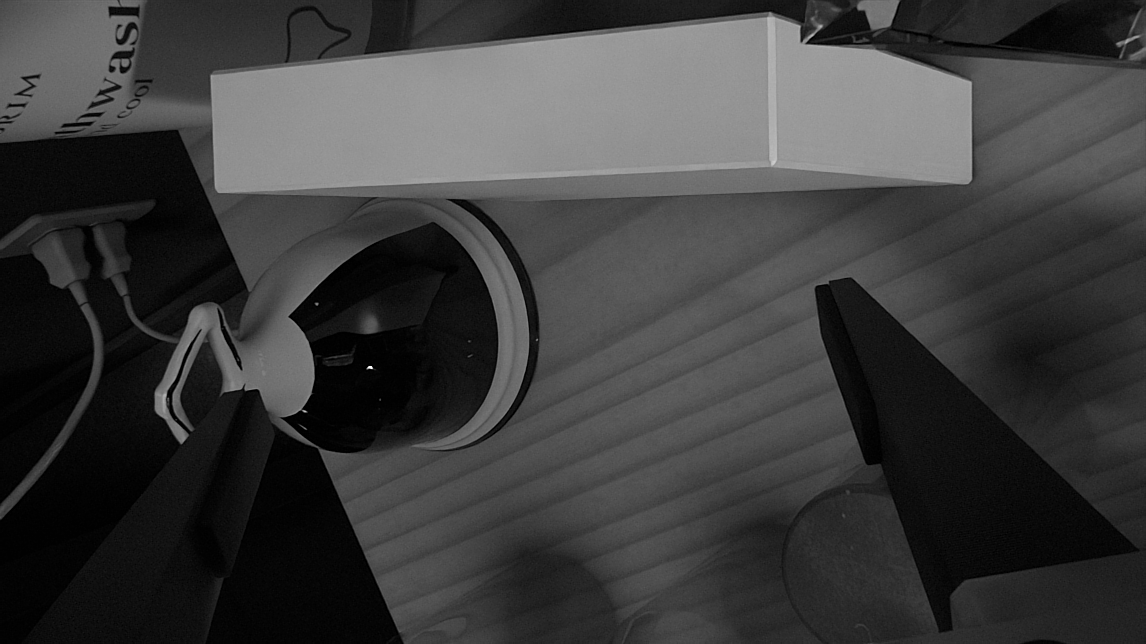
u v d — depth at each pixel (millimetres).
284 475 1289
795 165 246
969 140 343
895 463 155
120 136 890
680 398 399
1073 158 336
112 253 1037
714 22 240
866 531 262
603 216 401
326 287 379
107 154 912
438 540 452
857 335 175
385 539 463
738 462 394
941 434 151
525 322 415
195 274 1376
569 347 415
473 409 415
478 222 417
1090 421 345
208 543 170
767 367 384
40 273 1120
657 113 246
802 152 247
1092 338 341
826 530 266
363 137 279
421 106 271
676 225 391
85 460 1673
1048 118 337
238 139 295
